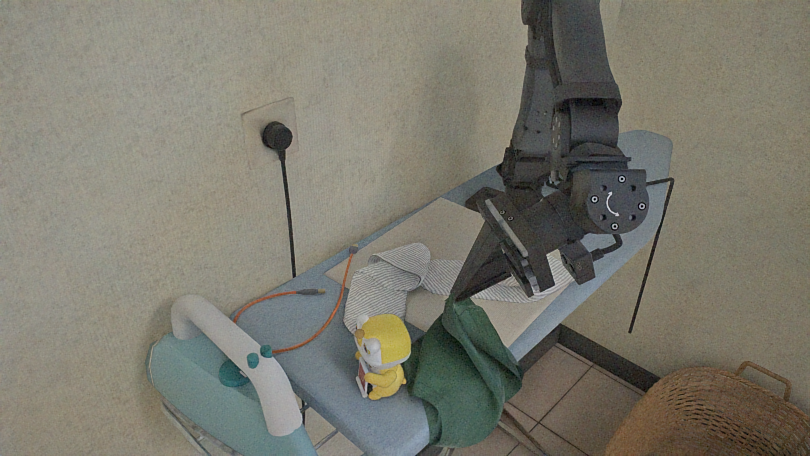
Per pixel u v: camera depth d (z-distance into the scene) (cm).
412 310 87.8
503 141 131.5
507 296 89.8
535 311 87.8
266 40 78.7
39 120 62.8
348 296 89.7
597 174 59.7
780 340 152.5
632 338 183.9
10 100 60.1
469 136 121.2
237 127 80.7
